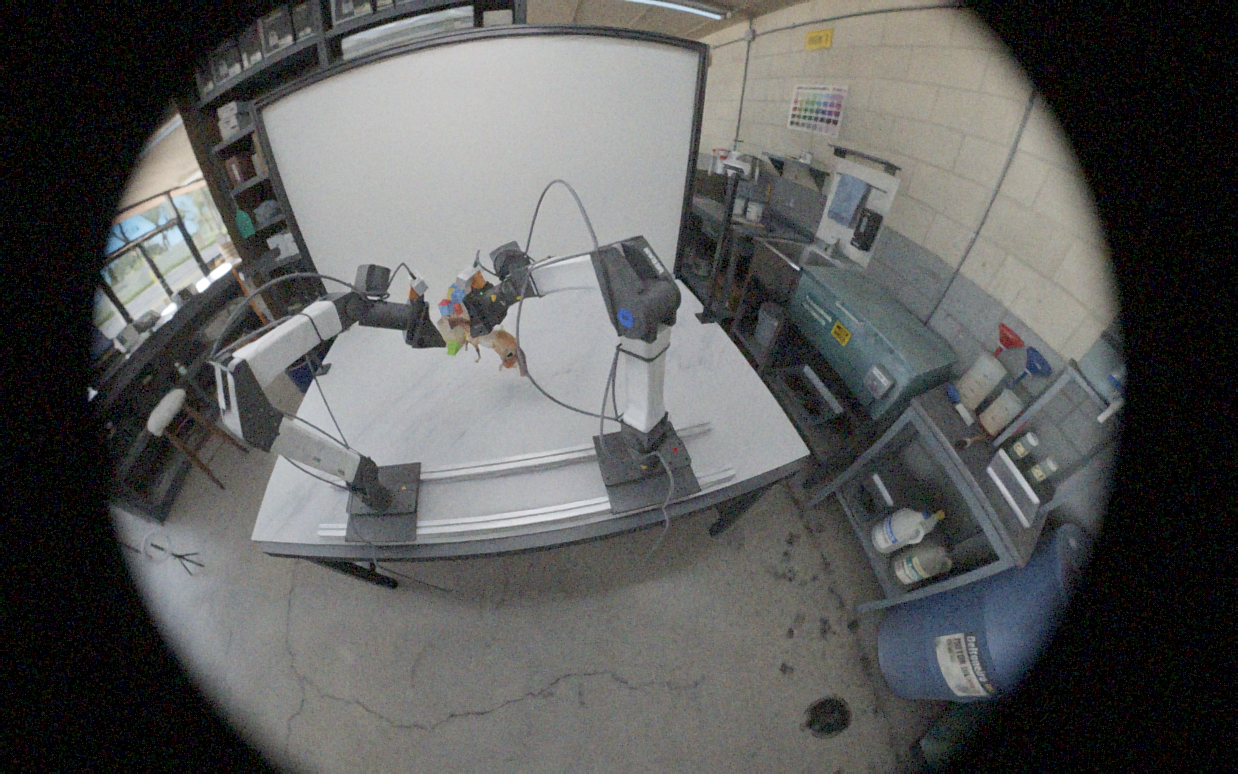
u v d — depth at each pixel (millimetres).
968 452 547
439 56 524
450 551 525
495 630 921
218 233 2836
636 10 1482
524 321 1082
